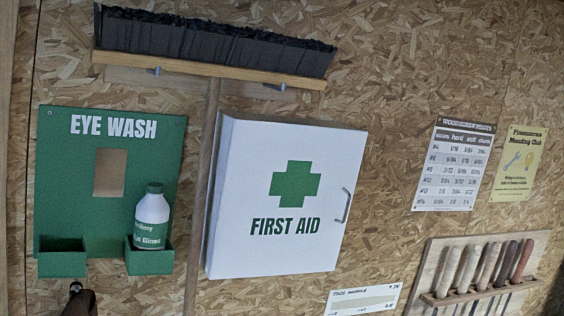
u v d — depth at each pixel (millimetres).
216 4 879
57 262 809
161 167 926
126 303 990
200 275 1048
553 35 1325
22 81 773
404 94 1139
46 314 917
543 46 1318
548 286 1777
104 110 845
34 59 781
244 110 972
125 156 886
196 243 912
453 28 1144
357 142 975
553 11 1295
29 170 823
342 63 1037
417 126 1188
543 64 1341
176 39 781
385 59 1083
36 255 868
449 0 1112
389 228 1257
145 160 908
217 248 909
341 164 975
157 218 879
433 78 1164
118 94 853
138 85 853
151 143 903
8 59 740
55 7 760
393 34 1072
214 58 832
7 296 856
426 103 1178
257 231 937
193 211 906
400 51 1095
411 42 1101
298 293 1190
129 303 993
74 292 903
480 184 1370
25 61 766
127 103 865
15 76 766
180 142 928
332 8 985
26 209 841
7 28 724
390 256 1293
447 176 1293
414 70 1130
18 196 828
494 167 1375
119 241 935
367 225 1218
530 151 1433
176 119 910
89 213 891
